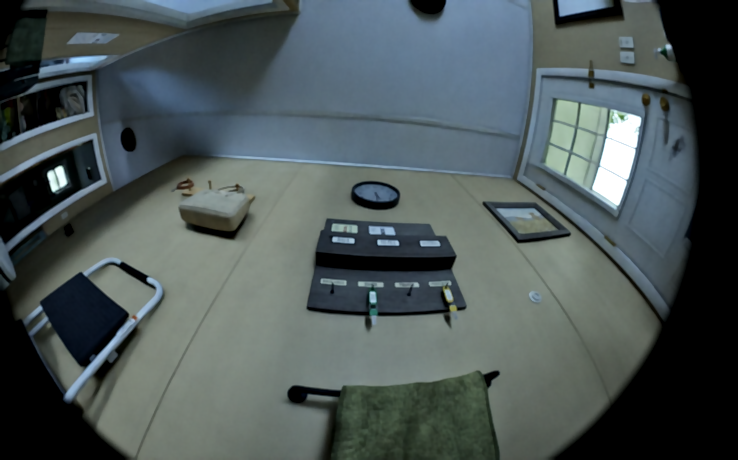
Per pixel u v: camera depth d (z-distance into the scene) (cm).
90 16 43.1
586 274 47.2
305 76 149.3
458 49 132.5
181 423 13.9
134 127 172.1
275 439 17.8
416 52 137.2
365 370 36.0
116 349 21.9
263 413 23.3
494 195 126.9
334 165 167.2
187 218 76.4
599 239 59.4
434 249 67.8
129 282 44.4
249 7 116.2
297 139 166.7
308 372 34.9
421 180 147.2
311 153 169.9
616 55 39.5
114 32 79.4
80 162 203.1
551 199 108.6
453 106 148.5
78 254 41.9
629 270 30.8
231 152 174.3
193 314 43.4
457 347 39.0
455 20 124.3
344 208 107.9
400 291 58.1
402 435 16.4
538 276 56.2
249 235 81.5
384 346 42.2
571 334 27.8
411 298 55.3
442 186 138.7
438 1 112.7
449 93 145.4
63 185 180.6
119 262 47.8
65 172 184.6
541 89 118.1
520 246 75.2
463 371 31.9
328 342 43.3
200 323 41.3
